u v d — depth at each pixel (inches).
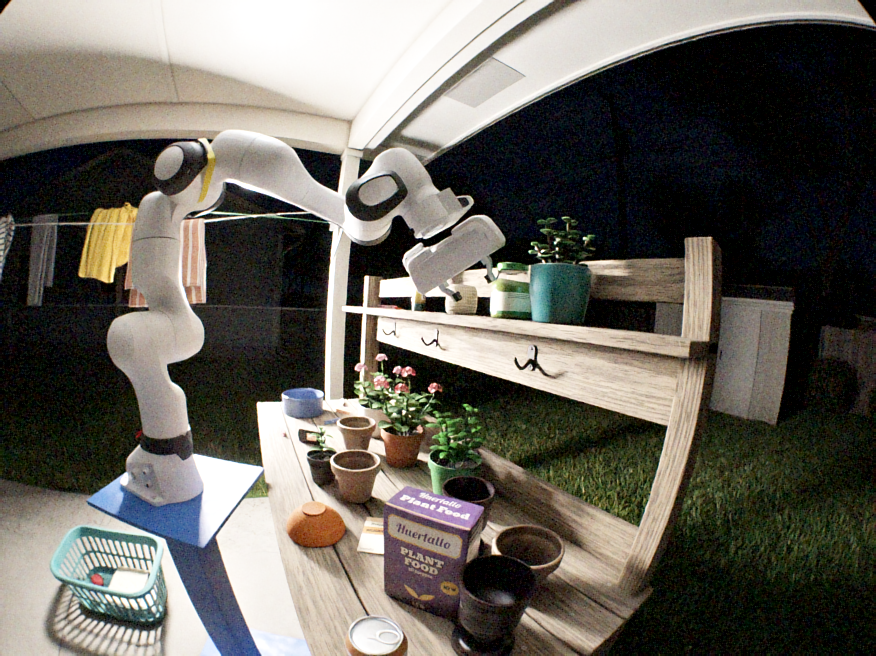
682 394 14.74
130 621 22.83
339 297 74.45
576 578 17.80
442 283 25.55
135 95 38.31
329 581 17.06
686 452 14.14
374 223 22.56
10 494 25.26
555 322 20.13
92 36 15.32
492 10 27.10
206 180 19.41
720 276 14.24
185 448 21.14
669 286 17.05
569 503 22.99
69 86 22.52
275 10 29.71
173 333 20.34
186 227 46.09
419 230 23.43
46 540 24.65
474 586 13.97
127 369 16.63
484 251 23.05
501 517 26.24
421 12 34.00
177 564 20.29
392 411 34.83
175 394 20.58
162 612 28.25
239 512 65.38
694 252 14.02
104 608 21.69
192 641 26.37
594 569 18.46
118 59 25.15
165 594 32.18
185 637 26.45
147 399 18.67
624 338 14.46
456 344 37.16
